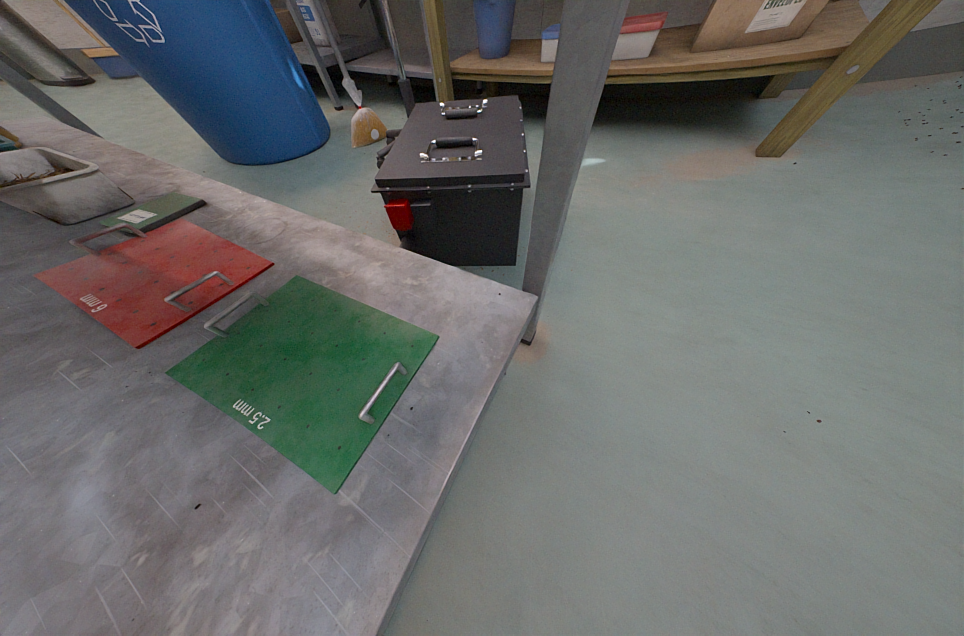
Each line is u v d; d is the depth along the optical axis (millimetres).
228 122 1194
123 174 800
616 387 534
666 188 949
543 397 533
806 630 362
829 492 431
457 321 405
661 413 501
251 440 325
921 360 539
